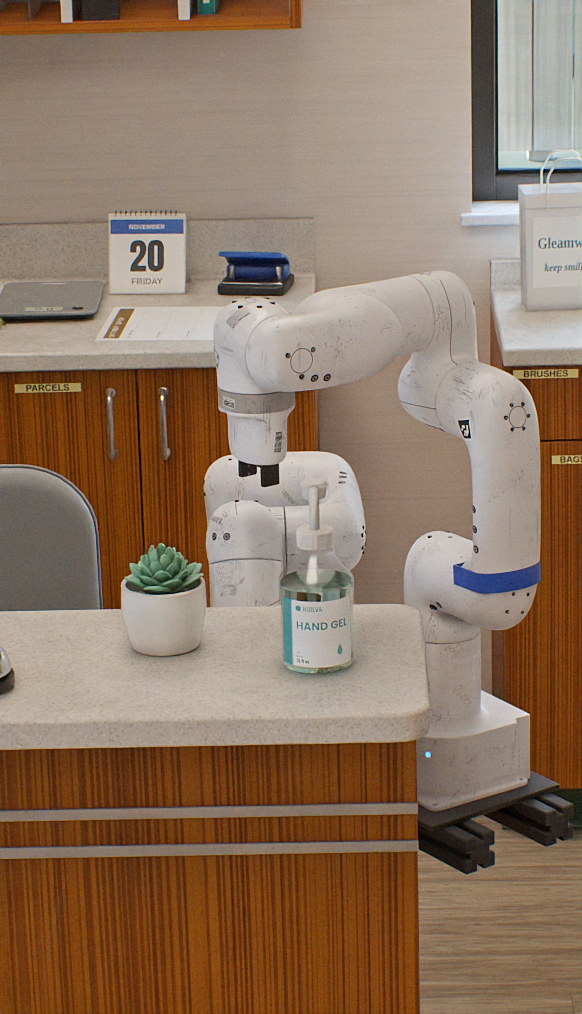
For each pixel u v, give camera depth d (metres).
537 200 4.732
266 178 4.908
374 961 2.861
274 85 4.859
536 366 4.591
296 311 2.910
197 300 4.793
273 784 2.803
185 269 4.835
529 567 2.960
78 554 3.509
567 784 4.812
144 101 4.869
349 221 4.929
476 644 3.078
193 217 4.929
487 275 4.956
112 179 4.910
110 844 2.824
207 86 4.860
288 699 2.674
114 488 4.575
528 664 4.747
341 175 4.905
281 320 2.808
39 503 3.480
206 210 4.925
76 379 4.521
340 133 4.883
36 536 3.495
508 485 2.918
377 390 5.021
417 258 4.948
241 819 2.815
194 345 4.512
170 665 2.765
